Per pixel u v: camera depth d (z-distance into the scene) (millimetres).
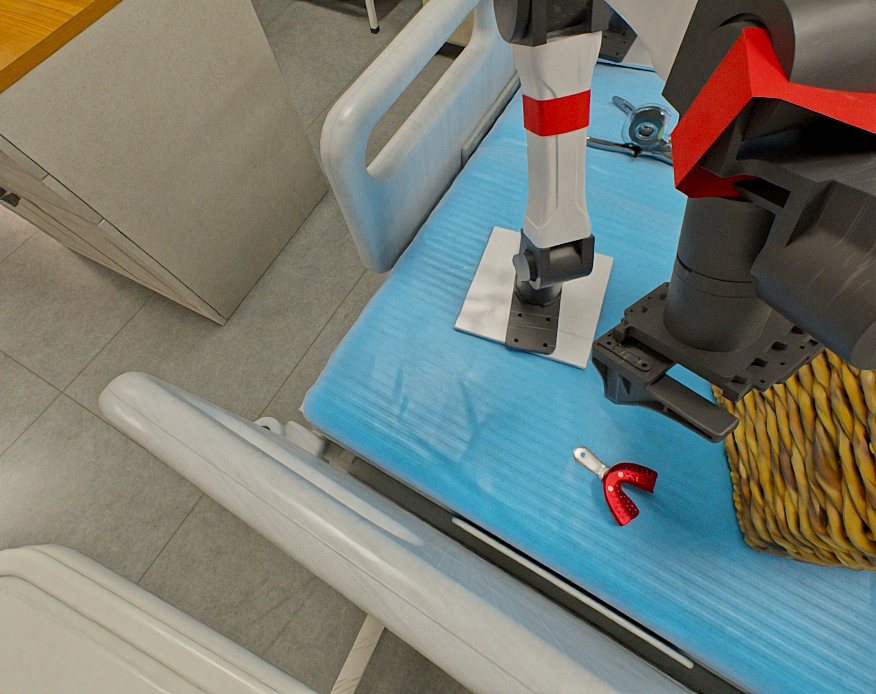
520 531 512
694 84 188
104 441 1239
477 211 707
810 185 164
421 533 430
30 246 1556
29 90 723
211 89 1002
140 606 263
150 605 266
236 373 1299
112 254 1163
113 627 252
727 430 251
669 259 646
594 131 764
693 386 565
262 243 1372
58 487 1194
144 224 991
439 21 567
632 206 693
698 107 186
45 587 263
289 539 267
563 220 454
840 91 162
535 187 453
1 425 1281
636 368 290
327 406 588
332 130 504
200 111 1000
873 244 155
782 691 438
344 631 1010
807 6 148
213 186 1116
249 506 278
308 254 1461
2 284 1494
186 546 1110
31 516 1168
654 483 517
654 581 479
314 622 1022
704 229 221
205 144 1046
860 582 467
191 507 1148
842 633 450
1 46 711
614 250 660
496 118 873
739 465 492
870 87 164
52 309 1438
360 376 601
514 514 517
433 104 675
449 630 235
